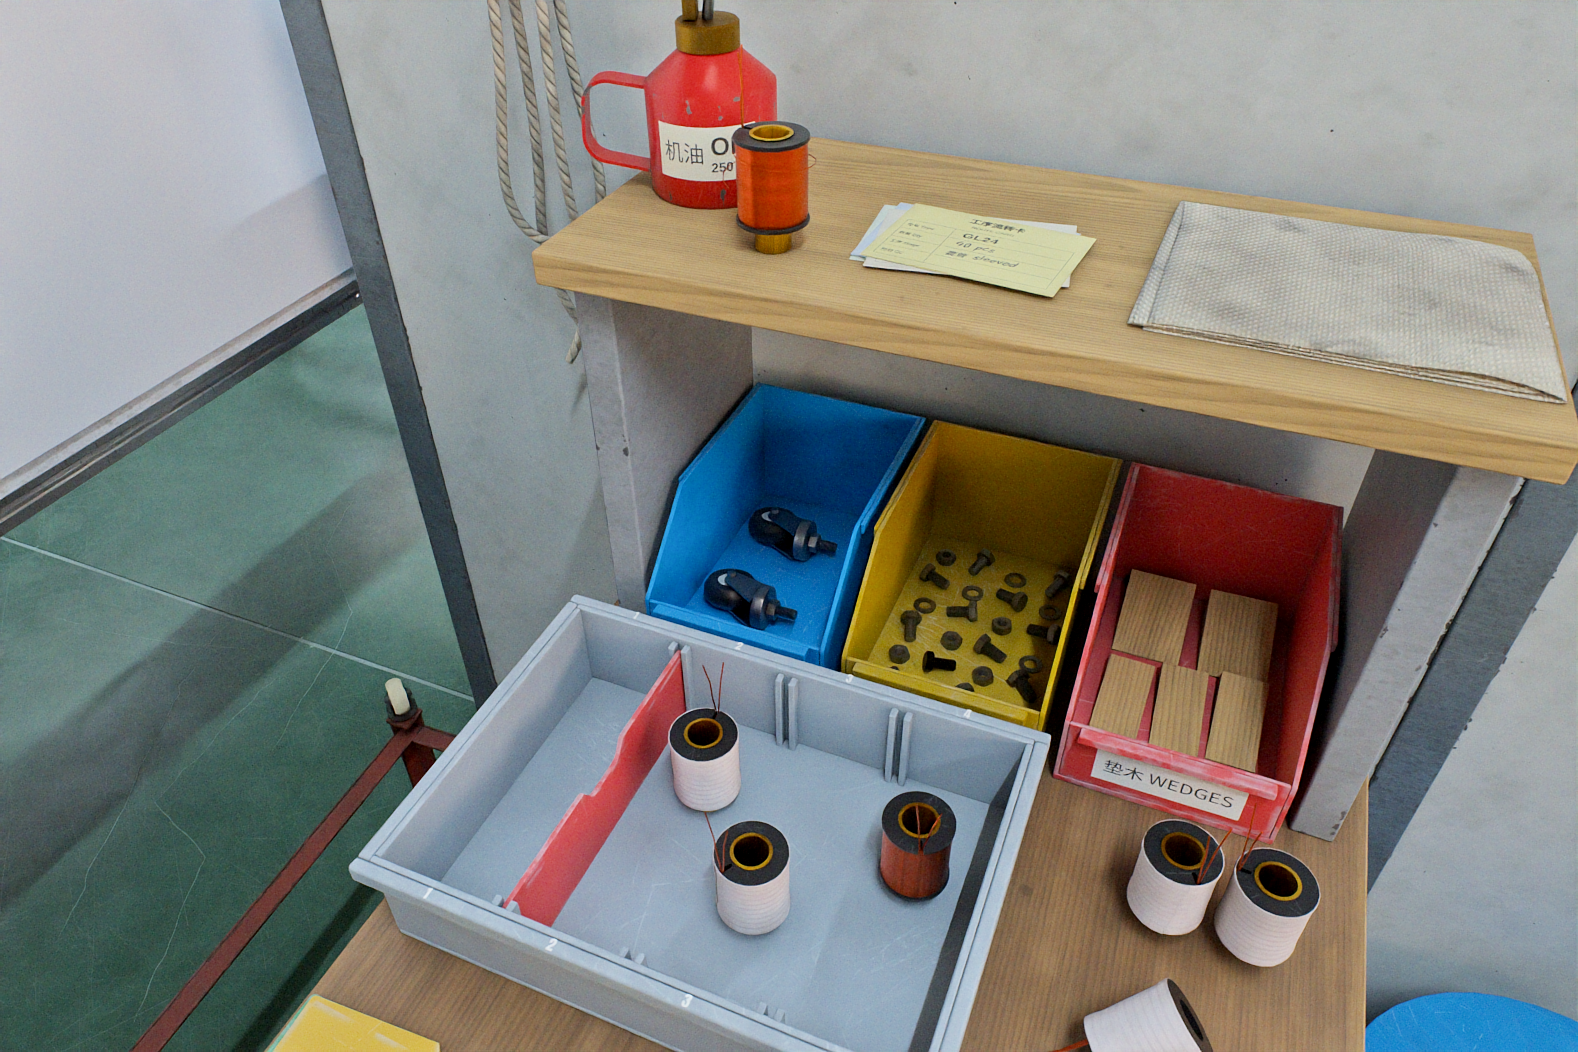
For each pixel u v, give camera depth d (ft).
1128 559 2.651
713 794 2.103
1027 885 2.067
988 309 1.768
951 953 1.946
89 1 2.714
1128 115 2.202
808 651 2.321
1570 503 2.296
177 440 7.832
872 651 2.525
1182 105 2.152
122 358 3.039
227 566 6.753
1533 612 2.486
